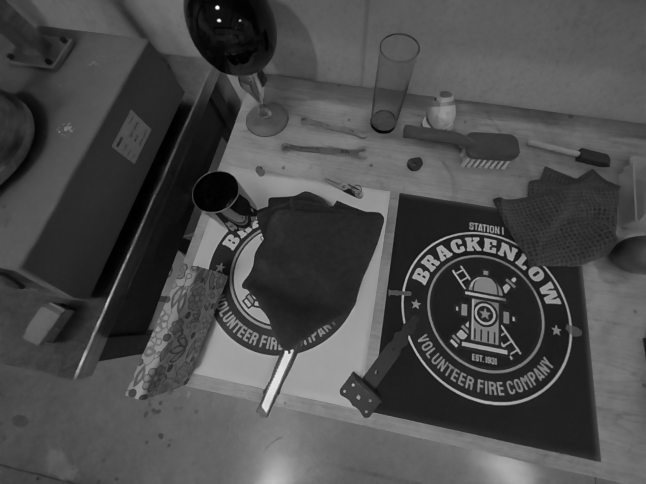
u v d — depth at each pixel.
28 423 1.186
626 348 0.418
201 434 1.163
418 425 0.391
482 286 0.451
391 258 0.468
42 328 0.397
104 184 0.411
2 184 0.360
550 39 0.445
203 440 1.156
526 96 0.551
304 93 0.587
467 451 1.129
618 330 0.426
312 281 0.439
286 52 0.557
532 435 0.384
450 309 0.440
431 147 0.538
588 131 0.544
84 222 0.391
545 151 0.531
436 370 0.412
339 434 1.155
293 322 0.408
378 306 0.444
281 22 0.500
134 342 0.525
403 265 0.464
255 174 0.525
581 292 0.445
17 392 1.225
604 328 0.428
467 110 0.565
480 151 0.487
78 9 0.552
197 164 0.637
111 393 1.218
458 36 0.467
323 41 0.520
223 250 0.478
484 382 0.406
